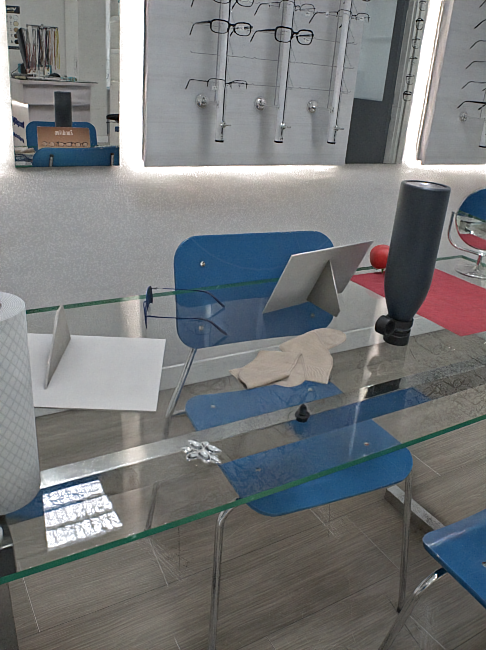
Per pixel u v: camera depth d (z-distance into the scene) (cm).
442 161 243.5
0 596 64.4
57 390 78.5
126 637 125.6
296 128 200.6
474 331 110.0
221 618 132.2
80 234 185.3
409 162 246.3
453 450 201.6
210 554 150.0
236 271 131.8
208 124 183.4
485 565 93.4
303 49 190.1
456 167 262.4
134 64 173.2
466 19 220.4
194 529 157.8
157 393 79.9
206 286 128.4
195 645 125.2
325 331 104.2
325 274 110.9
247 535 157.2
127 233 193.4
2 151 163.9
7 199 169.7
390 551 155.5
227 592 139.2
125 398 78.1
